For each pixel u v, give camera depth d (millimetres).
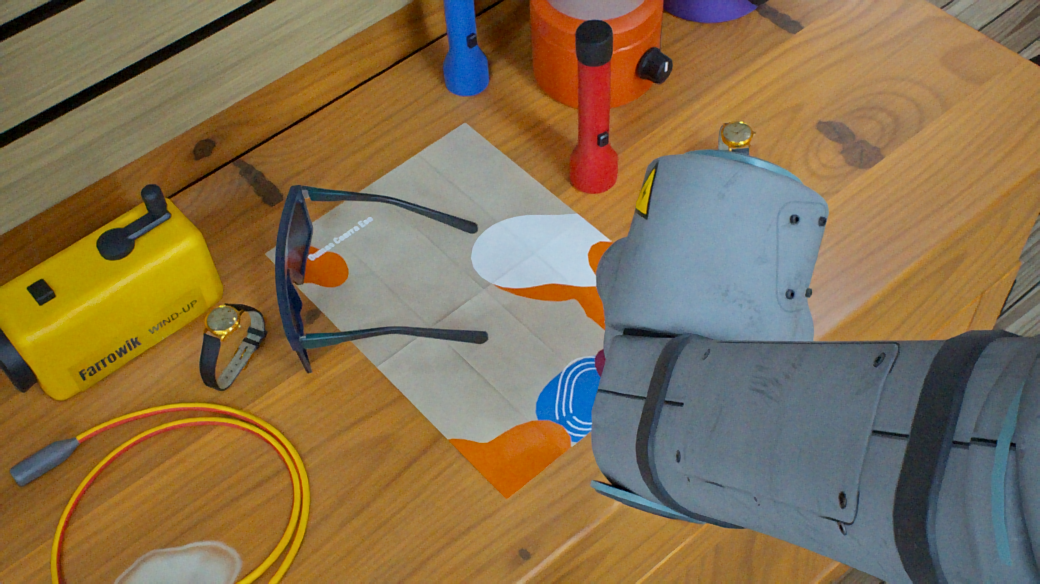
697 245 489
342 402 901
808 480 330
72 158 920
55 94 877
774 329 493
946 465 271
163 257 889
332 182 1031
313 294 960
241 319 951
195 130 1010
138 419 902
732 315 485
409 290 958
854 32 1103
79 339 877
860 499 304
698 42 1107
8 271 973
